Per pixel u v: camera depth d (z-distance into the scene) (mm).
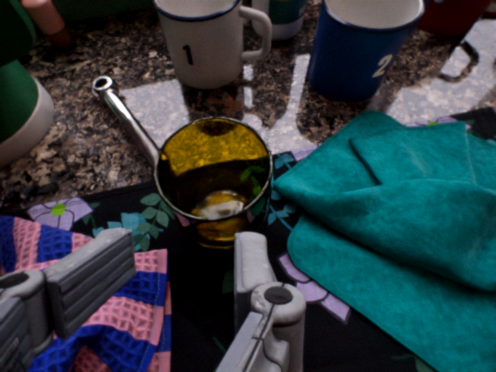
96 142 299
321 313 215
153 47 363
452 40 344
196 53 282
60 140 302
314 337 208
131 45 367
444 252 206
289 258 234
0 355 69
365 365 199
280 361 65
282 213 252
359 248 231
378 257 226
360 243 234
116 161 287
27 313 83
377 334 207
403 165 246
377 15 295
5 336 71
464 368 191
